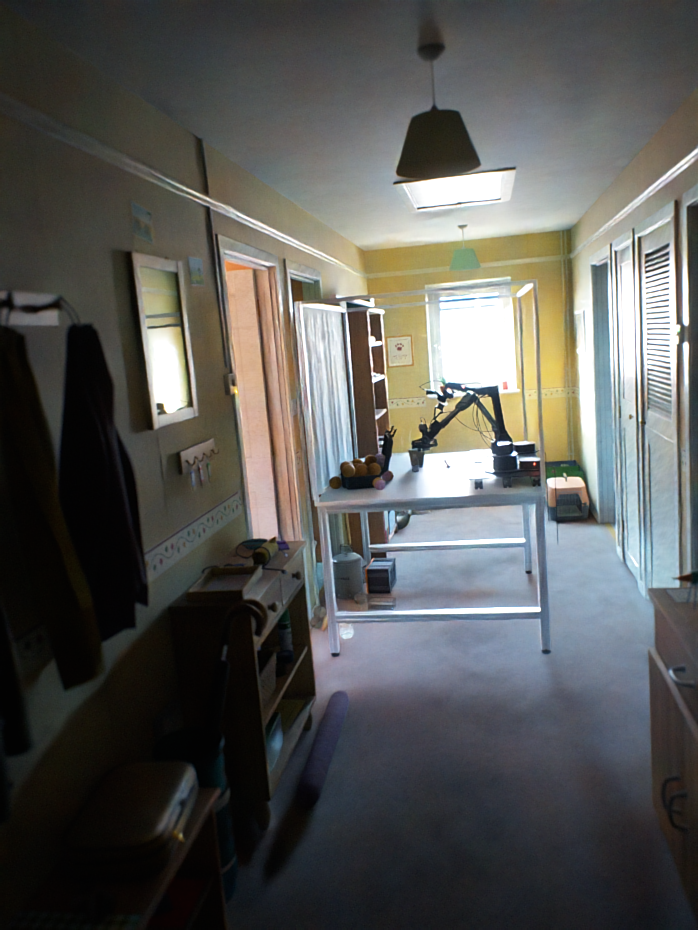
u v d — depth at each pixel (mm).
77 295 2082
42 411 1758
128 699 2244
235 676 2508
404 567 5439
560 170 4340
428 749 3033
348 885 2318
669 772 2175
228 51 2220
